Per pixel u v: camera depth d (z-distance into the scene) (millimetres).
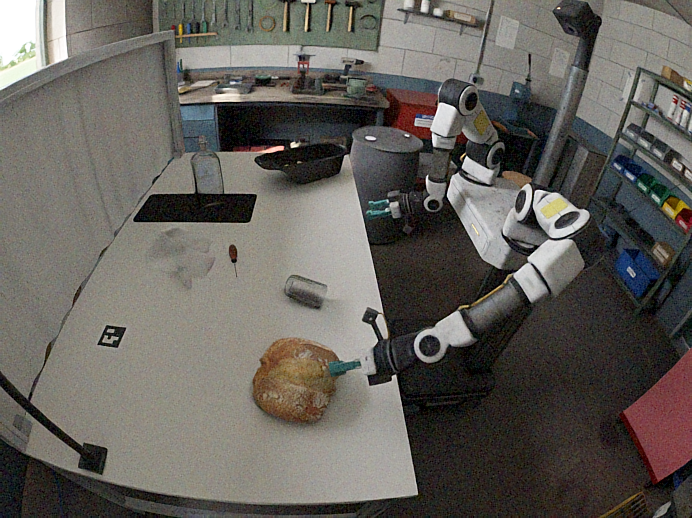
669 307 1926
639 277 2038
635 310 2035
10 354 510
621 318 2038
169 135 1469
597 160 736
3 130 447
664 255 1811
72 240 792
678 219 1640
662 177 1965
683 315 1765
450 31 2442
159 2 1990
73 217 787
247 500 509
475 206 912
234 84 2216
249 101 2156
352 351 795
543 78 2720
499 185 1052
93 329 739
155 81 1209
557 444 1324
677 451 902
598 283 2338
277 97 2122
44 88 557
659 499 944
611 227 2498
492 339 1216
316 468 574
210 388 677
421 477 1225
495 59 2610
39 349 624
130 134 1086
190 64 2438
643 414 1192
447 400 1342
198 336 778
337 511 1099
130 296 843
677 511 436
